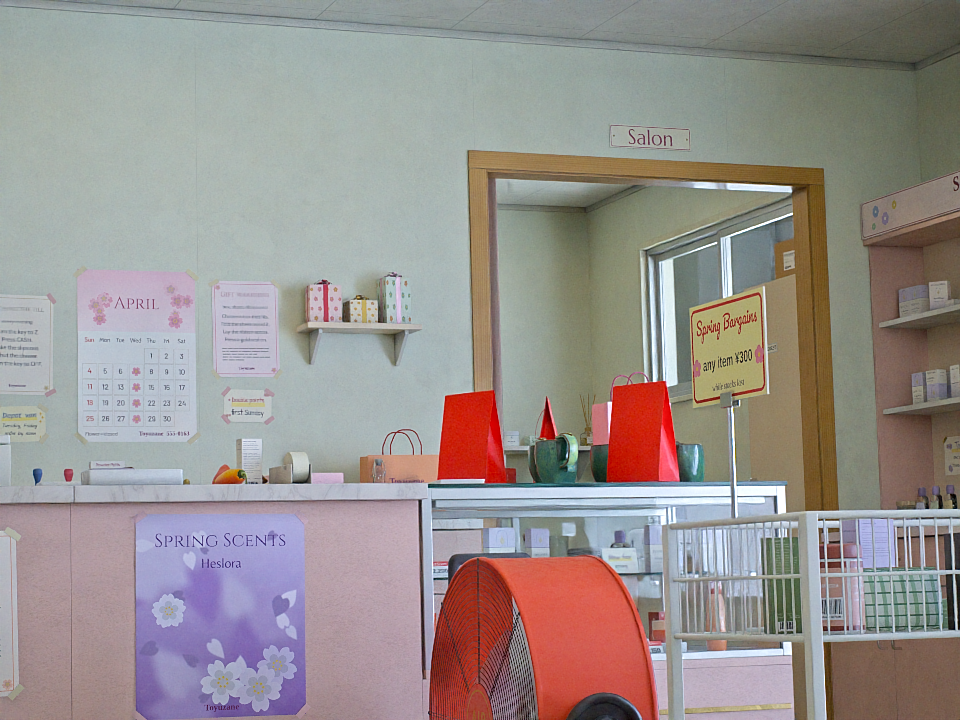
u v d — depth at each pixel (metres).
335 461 6.681
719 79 7.317
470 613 4.149
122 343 6.481
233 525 4.496
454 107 6.956
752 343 3.410
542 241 10.195
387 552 4.611
